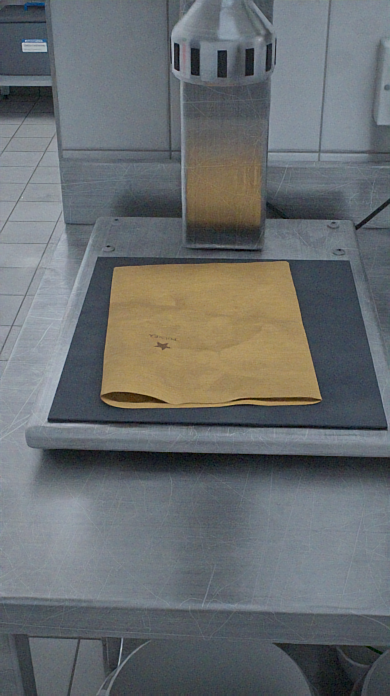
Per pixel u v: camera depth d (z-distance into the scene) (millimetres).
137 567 683
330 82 1133
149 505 743
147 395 809
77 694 1631
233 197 1036
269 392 803
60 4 1098
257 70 737
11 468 785
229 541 706
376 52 1110
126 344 859
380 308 1025
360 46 1107
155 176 1189
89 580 672
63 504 745
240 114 984
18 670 762
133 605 653
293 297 952
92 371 846
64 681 1655
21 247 3256
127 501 747
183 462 790
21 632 674
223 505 742
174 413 787
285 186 1187
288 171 1176
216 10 721
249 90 969
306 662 1448
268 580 671
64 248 1167
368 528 717
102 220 1154
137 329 886
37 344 963
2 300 2914
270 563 686
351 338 894
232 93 972
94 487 763
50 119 4550
